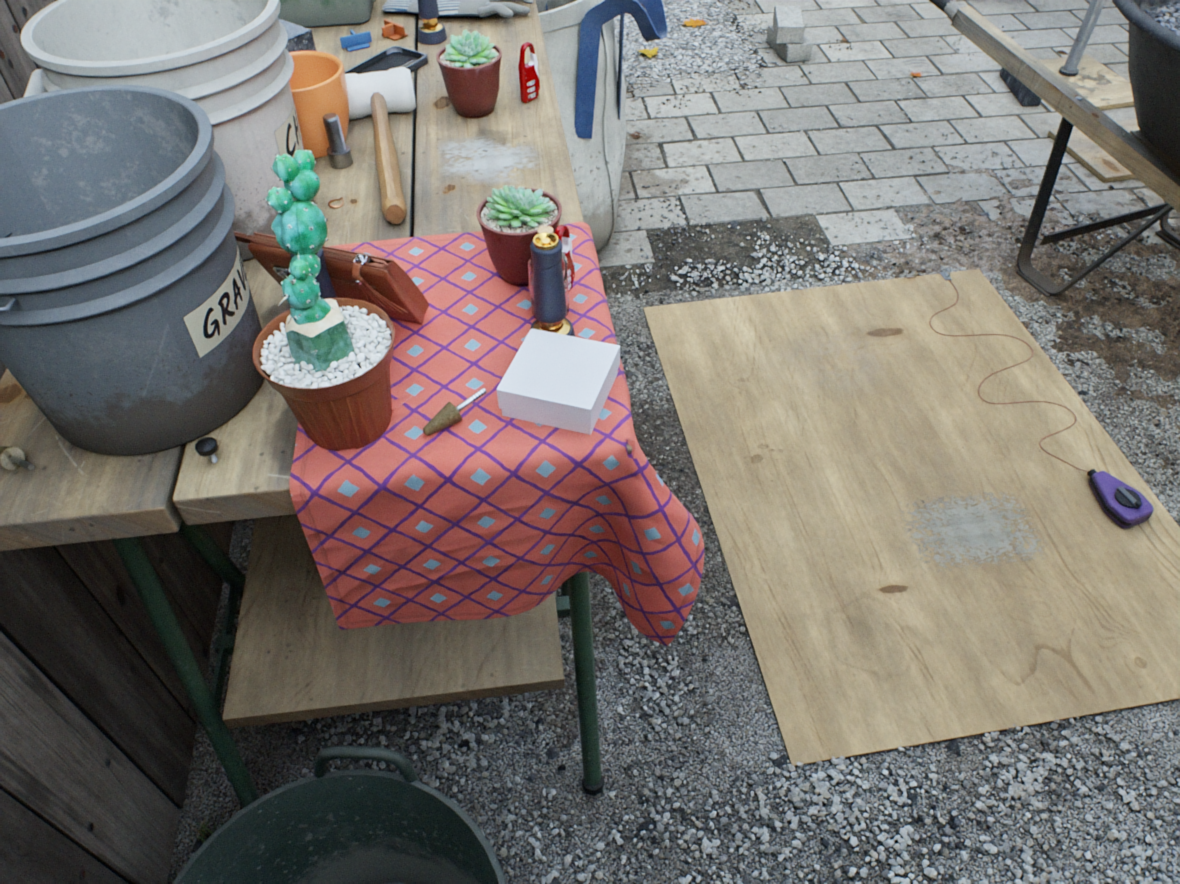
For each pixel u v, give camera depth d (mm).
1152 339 2071
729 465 1826
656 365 2048
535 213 884
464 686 1176
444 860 1186
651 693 1483
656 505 812
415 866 1242
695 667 1524
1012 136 2744
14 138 756
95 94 760
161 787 1258
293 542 1346
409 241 1008
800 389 1976
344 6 1412
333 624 1246
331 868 1221
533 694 1495
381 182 1040
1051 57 3125
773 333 2110
